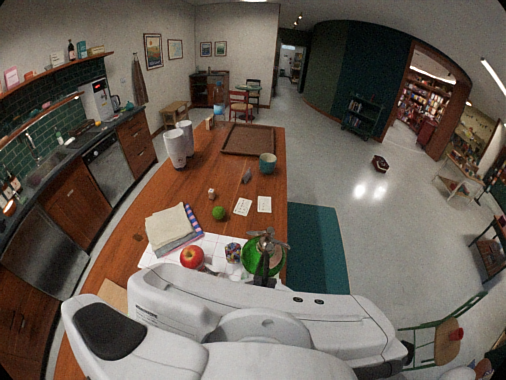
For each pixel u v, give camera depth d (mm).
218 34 3255
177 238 539
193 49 3484
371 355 55
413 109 5402
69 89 1035
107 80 1540
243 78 4012
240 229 609
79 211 1089
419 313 889
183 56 3176
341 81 3661
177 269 132
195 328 68
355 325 80
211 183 779
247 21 2978
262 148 1031
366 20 2193
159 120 3032
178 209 631
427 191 2319
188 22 2801
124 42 1530
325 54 3771
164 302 72
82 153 1097
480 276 856
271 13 2775
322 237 1622
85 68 1132
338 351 59
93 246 1286
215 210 601
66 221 935
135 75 2000
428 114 4552
